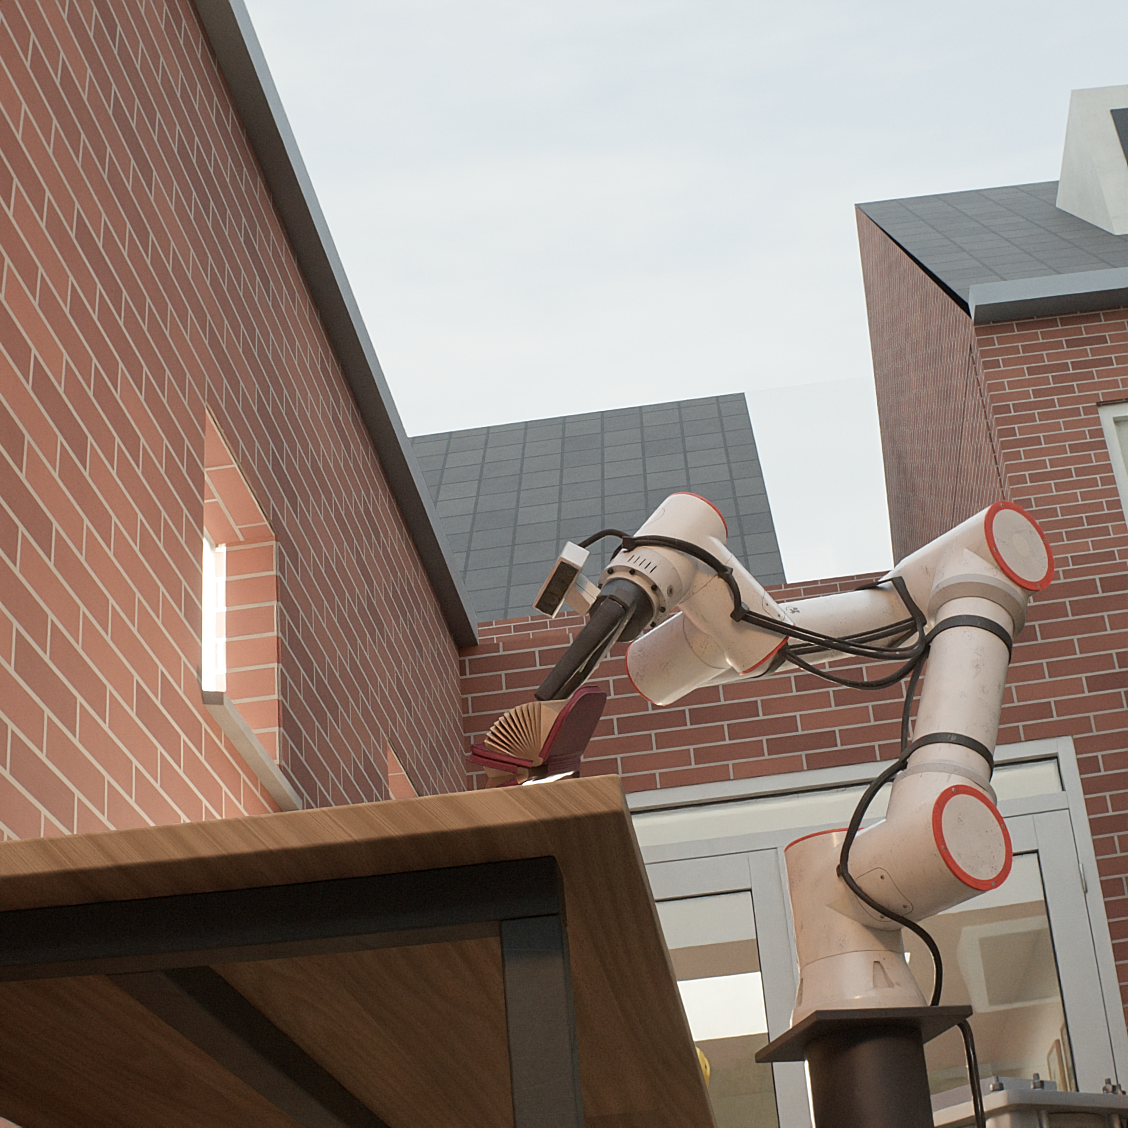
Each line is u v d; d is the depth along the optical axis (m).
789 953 5.468
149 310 2.955
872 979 1.968
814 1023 1.915
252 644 3.584
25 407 2.329
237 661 3.571
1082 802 5.558
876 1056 1.933
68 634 2.388
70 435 2.495
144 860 1.200
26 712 2.200
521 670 5.981
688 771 5.759
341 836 1.191
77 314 2.583
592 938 1.407
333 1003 1.517
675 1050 1.752
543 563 12.467
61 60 2.620
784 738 5.768
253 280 3.738
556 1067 1.167
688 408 14.890
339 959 1.408
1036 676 5.753
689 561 1.962
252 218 3.794
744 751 5.766
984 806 1.972
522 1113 1.156
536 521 13.166
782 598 11.579
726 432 14.258
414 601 5.278
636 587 1.921
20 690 2.190
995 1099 2.881
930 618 2.224
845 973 1.978
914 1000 1.971
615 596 1.847
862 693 5.802
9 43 2.397
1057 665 5.761
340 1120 1.745
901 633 2.294
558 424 14.992
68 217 2.587
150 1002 1.339
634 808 5.740
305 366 4.162
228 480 3.488
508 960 1.203
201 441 3.185
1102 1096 2.995
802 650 2.150
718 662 2.024
